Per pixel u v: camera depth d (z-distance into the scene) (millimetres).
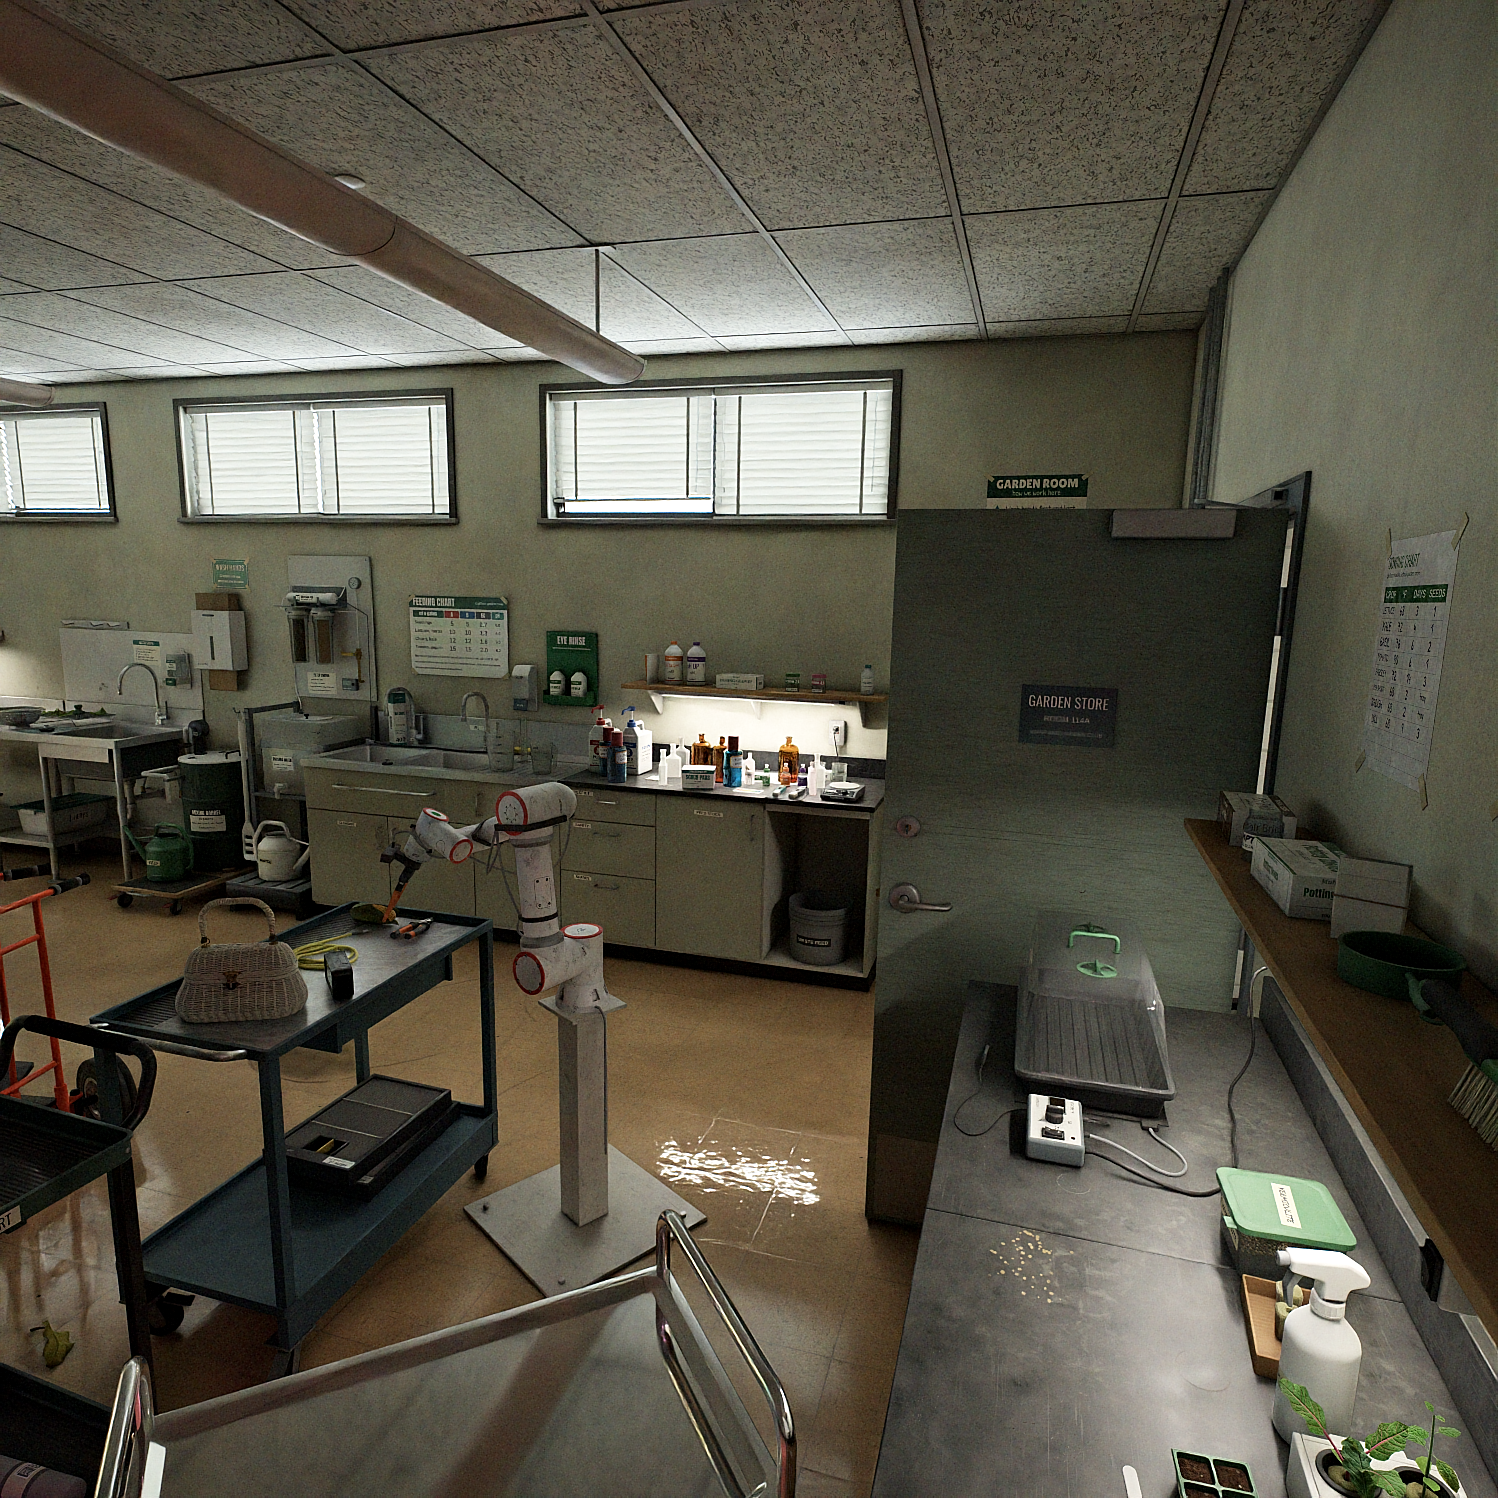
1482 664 1248
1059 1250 1377
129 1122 1743
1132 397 4204
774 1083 3589
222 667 5702
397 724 5399
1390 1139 830
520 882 2498
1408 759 1467
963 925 2594
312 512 5604
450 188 2792
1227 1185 1390
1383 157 1802
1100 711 2402
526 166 2633
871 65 2085
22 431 6065
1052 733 2443
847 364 4522
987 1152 1614
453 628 5343
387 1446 1142
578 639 5130
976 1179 1539
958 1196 1495
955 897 2587
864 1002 4311
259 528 5609
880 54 2042
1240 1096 1814
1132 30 1935
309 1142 2631
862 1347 2348
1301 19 1885
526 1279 2551
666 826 4470
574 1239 2693
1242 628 2284
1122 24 1915
